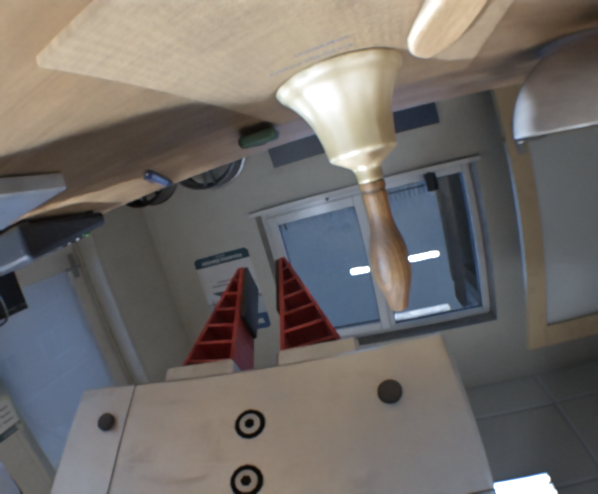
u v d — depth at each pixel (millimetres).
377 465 64
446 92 302
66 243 389
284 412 81
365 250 2136
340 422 74
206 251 2342
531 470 1239
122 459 87
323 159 1916
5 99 99
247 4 89
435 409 67
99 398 107
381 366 80
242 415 85
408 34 134
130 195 452
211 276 2388
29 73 91
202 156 349
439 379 71
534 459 1286
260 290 2303
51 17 69
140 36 90
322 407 79
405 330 2176
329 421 75
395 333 2187
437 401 68
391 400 71
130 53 99
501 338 1866
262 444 77
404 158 1765
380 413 72
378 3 101
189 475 77
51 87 106
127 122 176
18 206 212
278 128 317
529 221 1269
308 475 68
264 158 2023
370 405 74
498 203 1655
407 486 58
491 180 1631
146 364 2101
